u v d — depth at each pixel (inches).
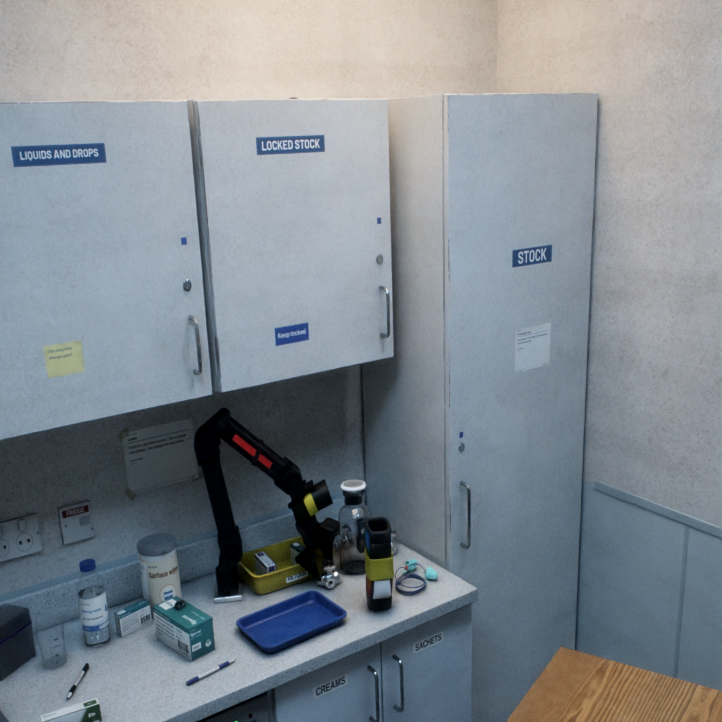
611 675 73.88
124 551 96.50
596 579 114.55
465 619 98.41
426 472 102.07
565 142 97.60
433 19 104.74
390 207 98.06
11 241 73.00
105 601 88.05
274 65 94.21
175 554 92.61
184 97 89.27
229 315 86.21
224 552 94.72
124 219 78.09
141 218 78.97
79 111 73.87
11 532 88.26
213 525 102.39
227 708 82.35
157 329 82.17
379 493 111.54
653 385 100.98
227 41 90.60
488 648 109.01
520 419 103.24
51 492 90.24
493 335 97.67
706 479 97.41
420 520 105.00
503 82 111.41
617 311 103.26
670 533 103.03
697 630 102.45
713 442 95.74
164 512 98.30
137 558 97.61
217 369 87.32
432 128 89.58
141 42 85.60
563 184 98.85
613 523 110.20
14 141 71.45
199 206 83.31
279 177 86.08
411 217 95.26
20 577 90.31
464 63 108.83
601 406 108.14
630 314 101.77
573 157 98.84
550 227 99.15
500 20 109.82
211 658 85.70
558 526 111.76
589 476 112.08
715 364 93.68
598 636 116.26
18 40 79.27
